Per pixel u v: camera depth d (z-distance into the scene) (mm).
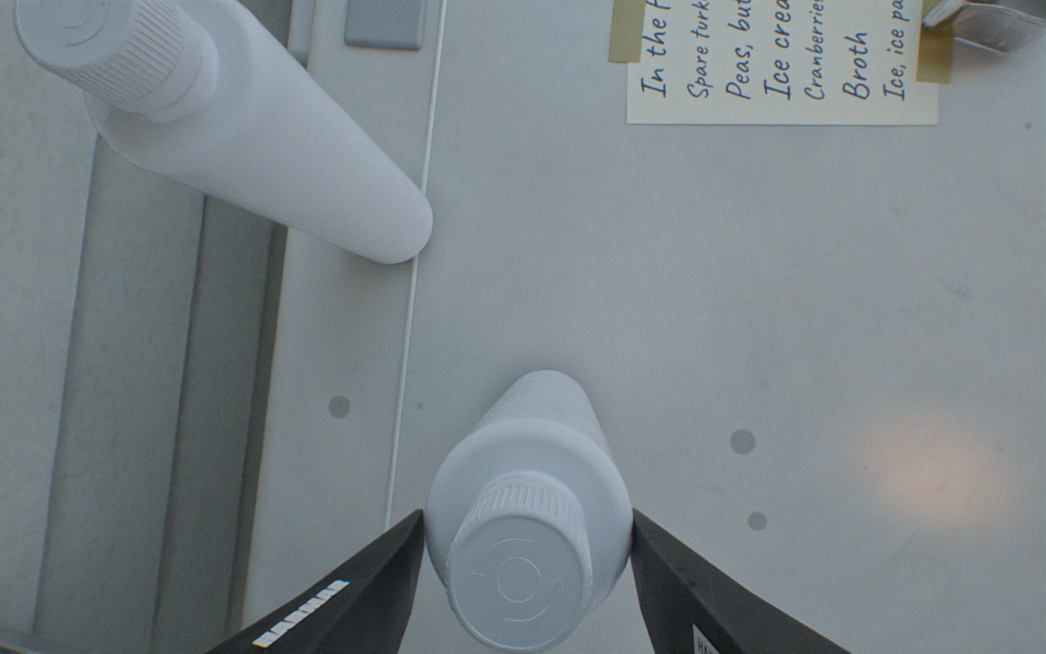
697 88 268
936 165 259
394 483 271
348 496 273
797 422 259
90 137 318
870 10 264
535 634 85
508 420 113
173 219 394
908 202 259
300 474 275
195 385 443
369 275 276
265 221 510
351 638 77
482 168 274
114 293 353
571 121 272
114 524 370
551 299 269
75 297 328
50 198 299
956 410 254
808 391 259
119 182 349
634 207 268
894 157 261
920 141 260
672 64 269
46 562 326
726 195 265
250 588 276
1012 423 252
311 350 277
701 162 267
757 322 262
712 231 265
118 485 370
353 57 281
